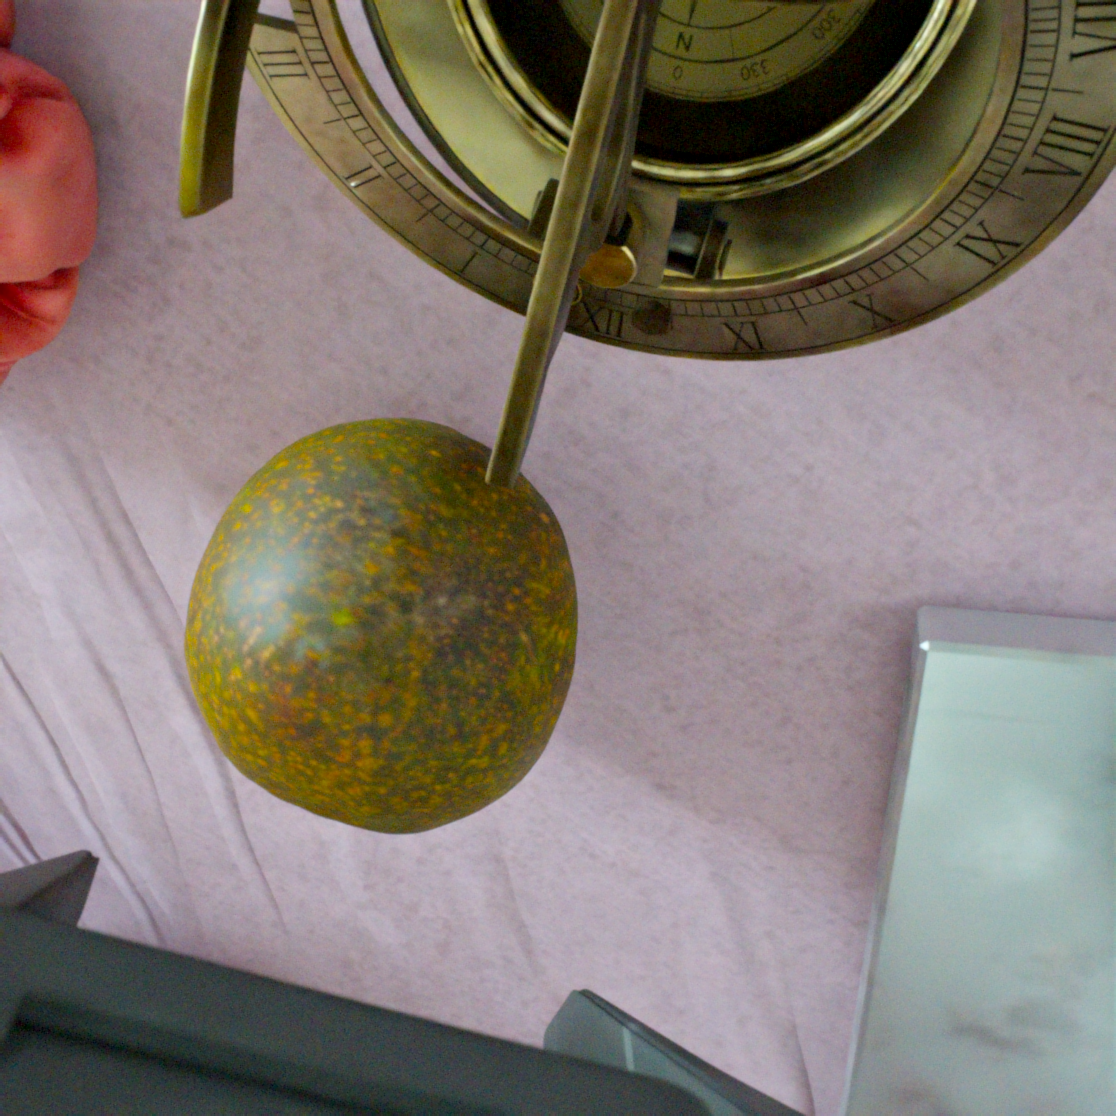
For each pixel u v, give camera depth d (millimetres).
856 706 248
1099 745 220
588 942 307
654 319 164
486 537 181
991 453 211
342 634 170
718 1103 118
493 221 159
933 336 202
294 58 143
